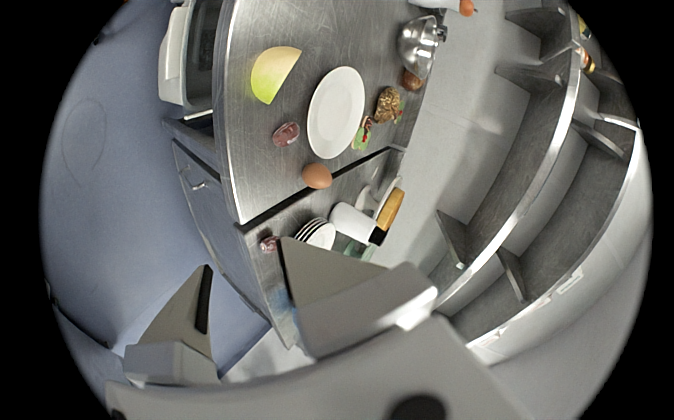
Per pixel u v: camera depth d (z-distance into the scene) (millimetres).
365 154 525
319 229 383
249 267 329
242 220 242
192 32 201
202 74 317
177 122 424
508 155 494
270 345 2323
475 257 489
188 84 300
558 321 530
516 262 595
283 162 263
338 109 297
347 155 432
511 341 816
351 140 373
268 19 110
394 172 789
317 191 393
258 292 402
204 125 744
